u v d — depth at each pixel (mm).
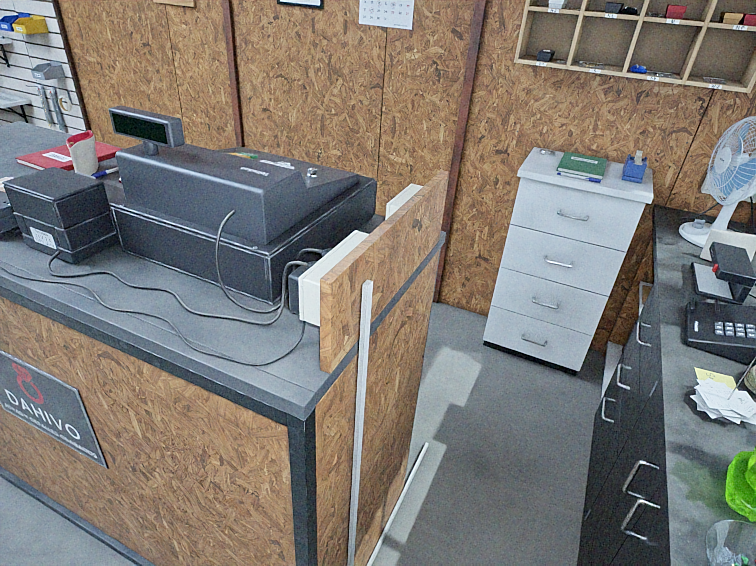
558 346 2004
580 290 1846
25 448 1340
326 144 2376
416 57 1991
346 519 1022
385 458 1204
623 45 1664
